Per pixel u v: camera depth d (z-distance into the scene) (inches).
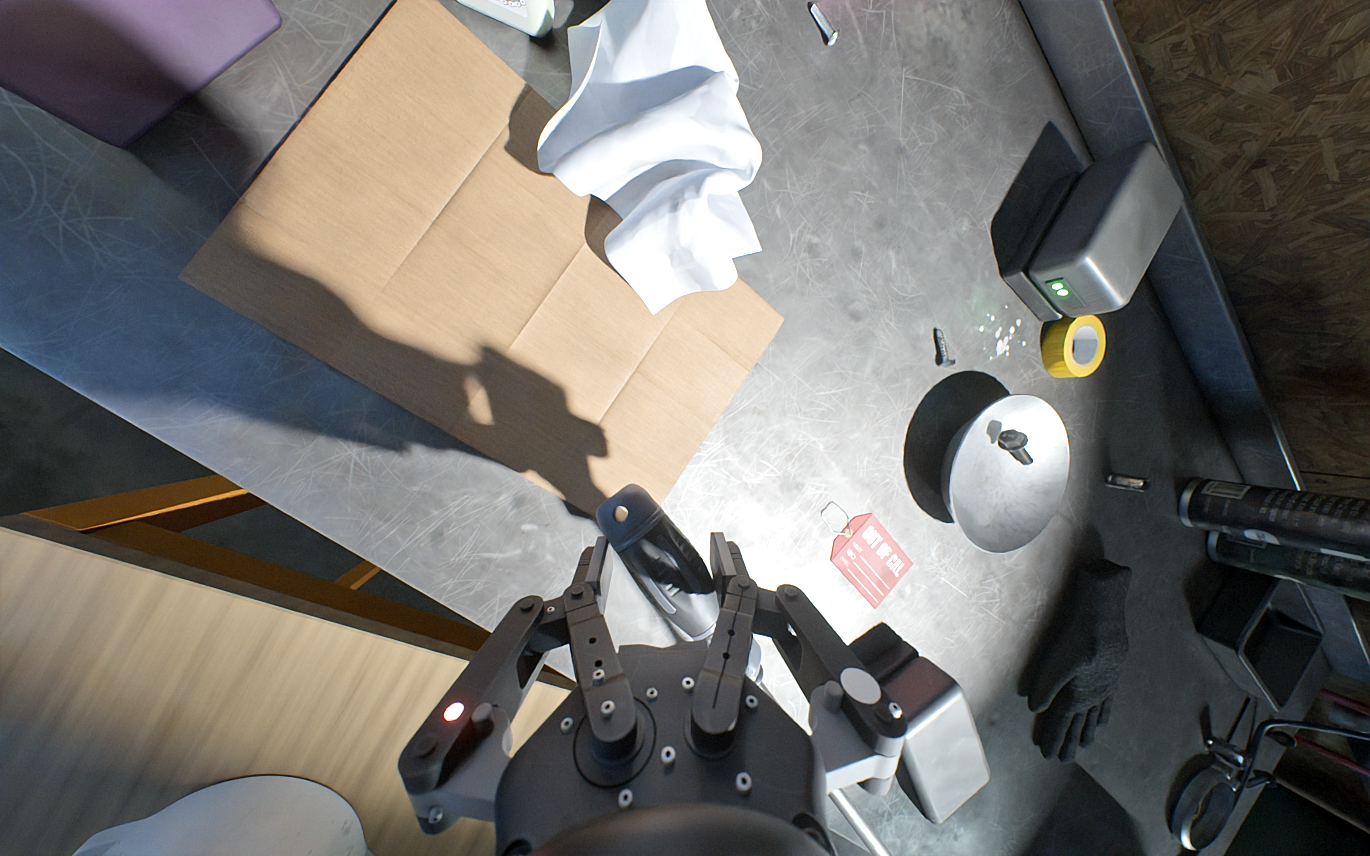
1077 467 15.42
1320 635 20.28
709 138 7.19
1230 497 16.35
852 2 10.49
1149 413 16.33
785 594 5.51
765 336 10.68
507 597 9.76
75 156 6.79
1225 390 16.51
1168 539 17.84
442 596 9.33
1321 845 35.54
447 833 11.60
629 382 9.77
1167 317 15.87
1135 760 19.32
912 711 11.38
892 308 12.03
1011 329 13.45
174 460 34.23
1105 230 10.90
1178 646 19.20
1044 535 15.34
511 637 4.74
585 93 8.79
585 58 7.77
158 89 6.61
